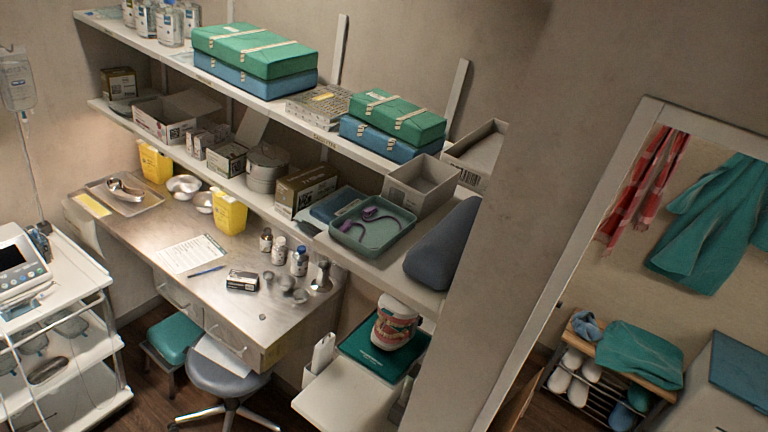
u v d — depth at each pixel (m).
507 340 0.591
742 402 1.956
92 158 1.966
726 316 2.227
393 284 0.706
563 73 0.436
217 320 1.621
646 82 0.402
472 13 1.160
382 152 1.165
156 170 2.048
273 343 1.532
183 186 2.092
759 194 1.893
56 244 1.811
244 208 1.875
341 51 1.406
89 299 2.278
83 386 2.096
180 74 1.899
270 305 1.652
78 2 1.656
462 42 1.202
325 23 1.414
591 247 2.473
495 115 1.227
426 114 1.176
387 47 1.328
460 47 1.210
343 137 1.219
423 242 0.721
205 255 1.792
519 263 0.539
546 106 0.456
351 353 0.935
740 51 0.359
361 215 0.829
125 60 1.892
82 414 1.996
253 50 1.306
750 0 0.344
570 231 0.491
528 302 0.552
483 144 1.107
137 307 2.563
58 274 1.696
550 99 0.452
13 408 1.631
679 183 2.127
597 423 2.576
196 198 2.005
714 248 2.053
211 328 1.614
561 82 0.440
